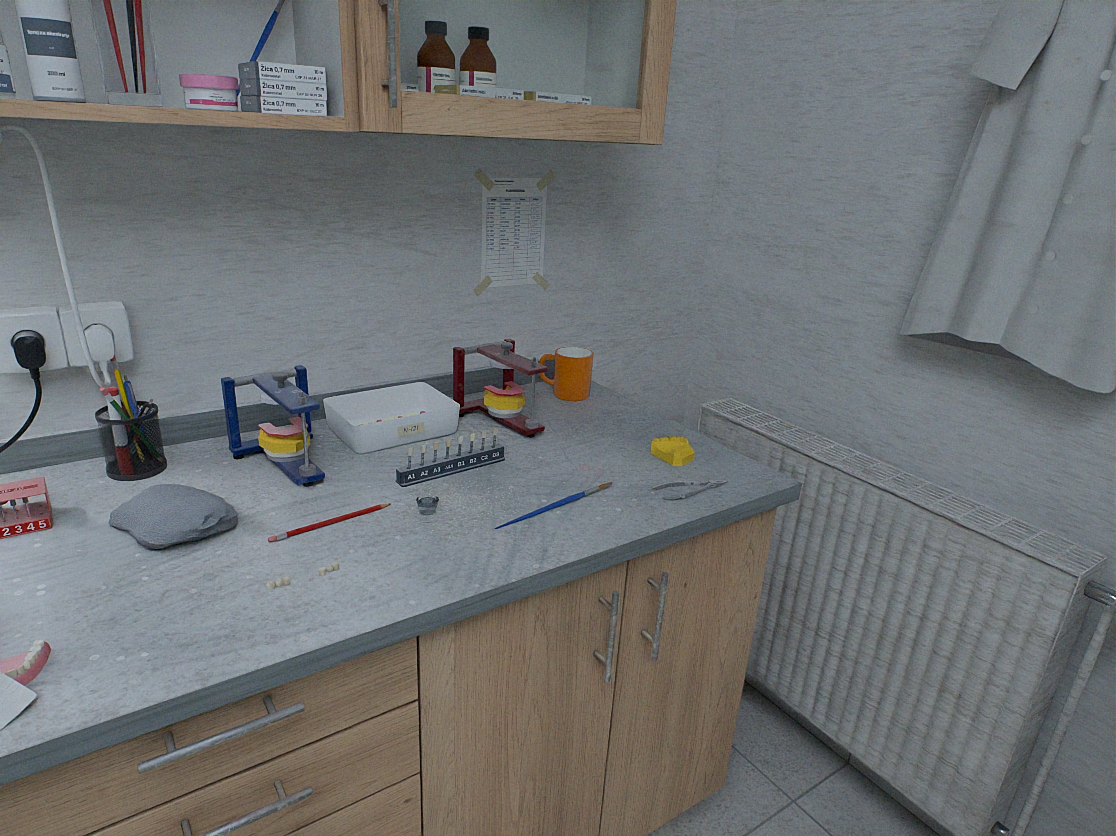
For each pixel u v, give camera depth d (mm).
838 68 1407
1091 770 1248
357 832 928
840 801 1573
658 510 1081
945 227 1217
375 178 1260
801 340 1586
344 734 860
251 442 1181
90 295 1081
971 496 1337
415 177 1299
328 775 868
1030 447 1239
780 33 1498
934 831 1514
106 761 704
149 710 680
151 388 1171
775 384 1665
